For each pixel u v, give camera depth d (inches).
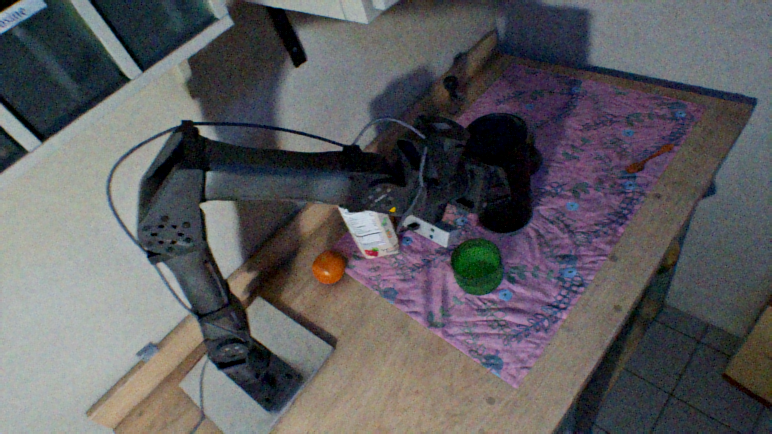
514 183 29.85
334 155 23.19
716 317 56.15
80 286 27.77
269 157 21.52
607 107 39.04
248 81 30.60
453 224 35.60
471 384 27.58
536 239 32.71
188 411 31.61
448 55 44.33
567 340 27.66
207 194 20.38
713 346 56.07
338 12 20.89
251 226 35.31
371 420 27.84
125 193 27.63
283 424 29.18
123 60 18.48
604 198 33.31
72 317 28.12
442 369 28.65
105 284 28.84
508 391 26.74
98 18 17.33
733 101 37.21
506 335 28.87
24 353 26.86
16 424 28.05
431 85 44.22
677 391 54.10
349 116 38.22
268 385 29.91
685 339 57.49
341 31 34.40
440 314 31.05
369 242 33.70
